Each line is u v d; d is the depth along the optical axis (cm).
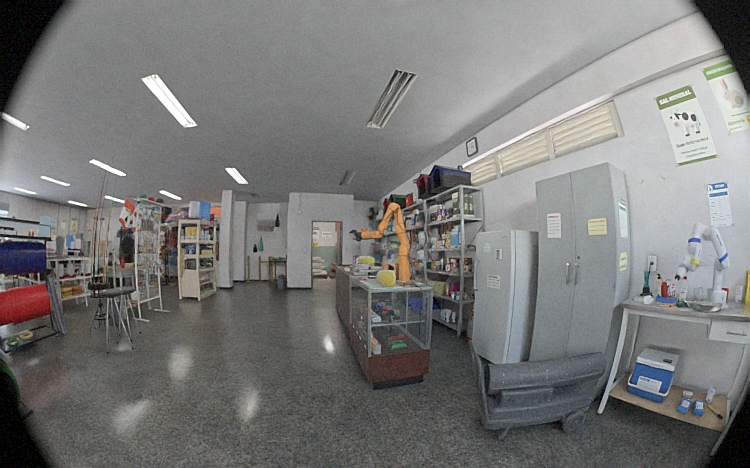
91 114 126.1
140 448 56.6
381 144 386.3
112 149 232.0
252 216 837.1
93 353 116.6
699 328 52.5
